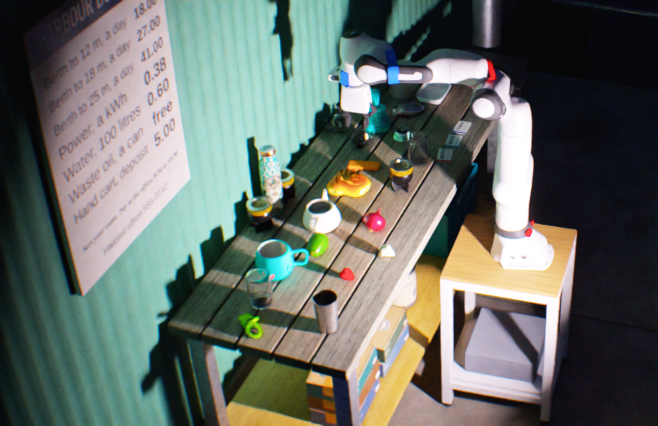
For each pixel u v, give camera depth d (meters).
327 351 3.230
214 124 3.460
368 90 3.686
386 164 4.098
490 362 4.013
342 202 3.884
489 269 3.807
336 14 4.300
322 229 3.691
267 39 3.720
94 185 2.785
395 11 4.948
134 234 3.019
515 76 5.017
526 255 3.809
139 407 3.232
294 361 3.203
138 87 2.924
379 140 4.242
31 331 2.654
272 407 3.749
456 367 4.086
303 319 3.348
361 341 3.272
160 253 3.258
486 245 3.923
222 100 3.492
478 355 4.009
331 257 3.616
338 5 4.290
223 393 3.791
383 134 4.279
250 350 3.239
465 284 3.764
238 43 3.541
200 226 3.482
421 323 4.155
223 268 3.547
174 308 3.385
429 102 4.478
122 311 3.089
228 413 3.713
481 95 3.468
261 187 3.758
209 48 3.336
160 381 3.357
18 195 2.527
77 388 2.883
